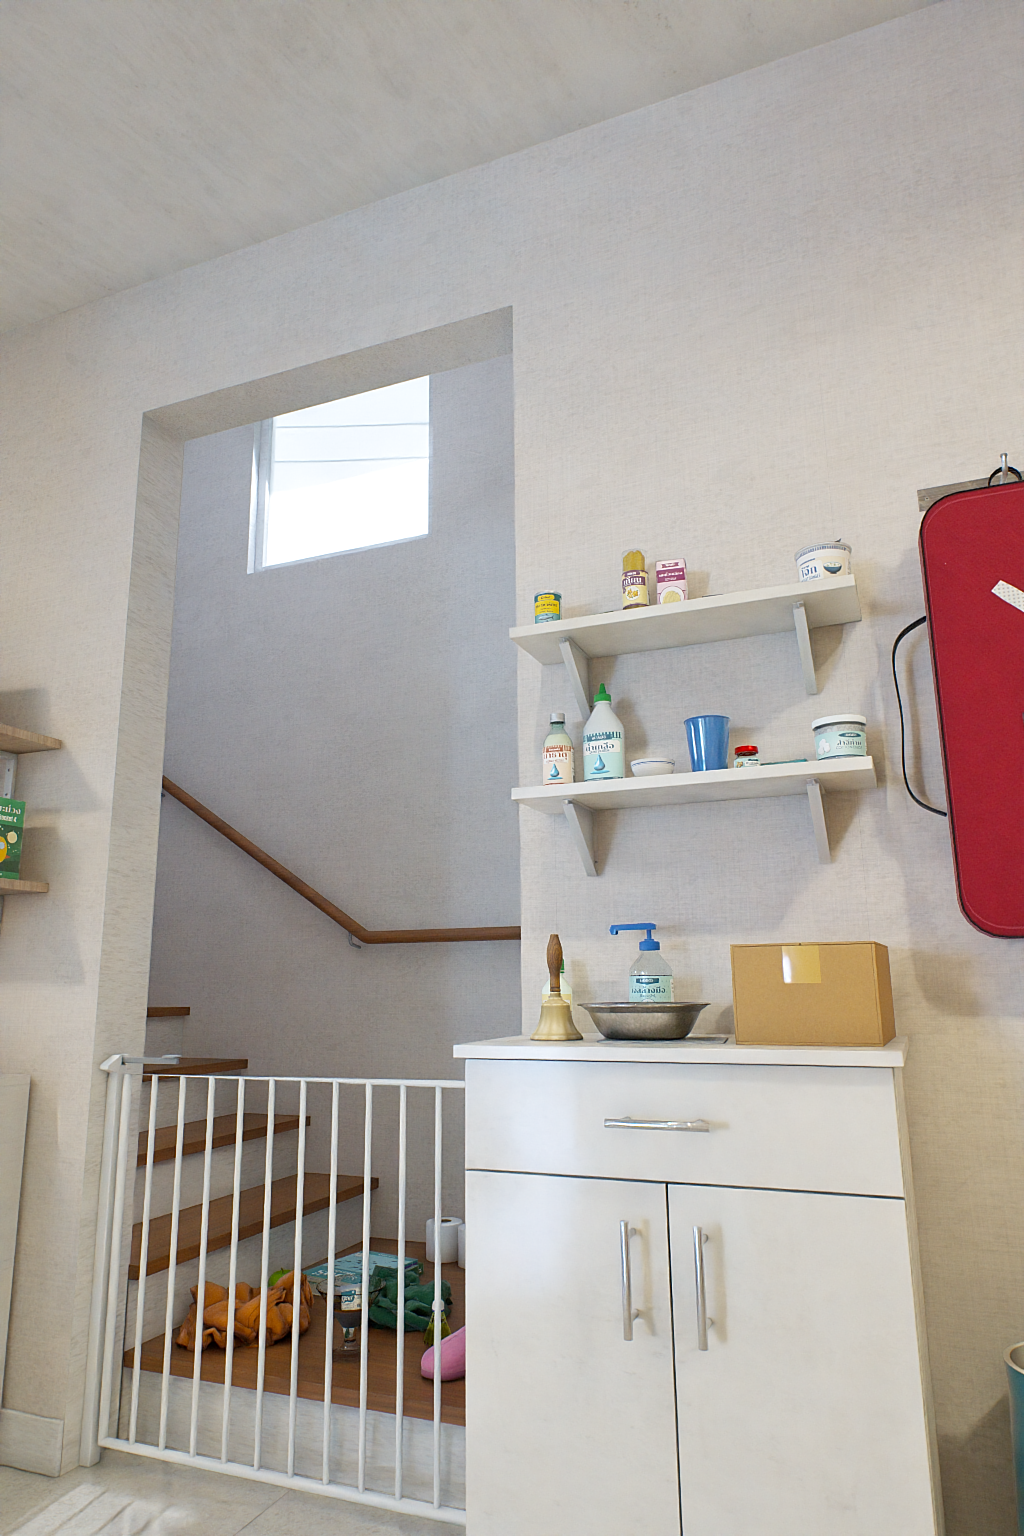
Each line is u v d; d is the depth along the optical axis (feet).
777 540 5.764
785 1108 4.037
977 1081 4.830
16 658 8.066
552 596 5.915
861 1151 3.898
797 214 6.127
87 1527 5.779
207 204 7.532
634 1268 4.142
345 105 6.697
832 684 5.478
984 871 4.754
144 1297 7.195
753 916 5.397
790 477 5.809
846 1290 3.824
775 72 6.387
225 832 11.461
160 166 7.179
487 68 6.437
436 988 10.328
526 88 6.584
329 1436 5.950
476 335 7.154
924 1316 4.520
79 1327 6.640
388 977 10.570
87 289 8.435
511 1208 4.393
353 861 11.022
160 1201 8.581
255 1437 6.118
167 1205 8.653
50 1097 7.036
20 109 6.700
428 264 7.197
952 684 4.961
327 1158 10.429
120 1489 6.212
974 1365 4.608
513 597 10.893
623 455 6.267
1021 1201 4.663
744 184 6.313
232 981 11.332
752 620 5.451
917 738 5.249
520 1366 4.243
